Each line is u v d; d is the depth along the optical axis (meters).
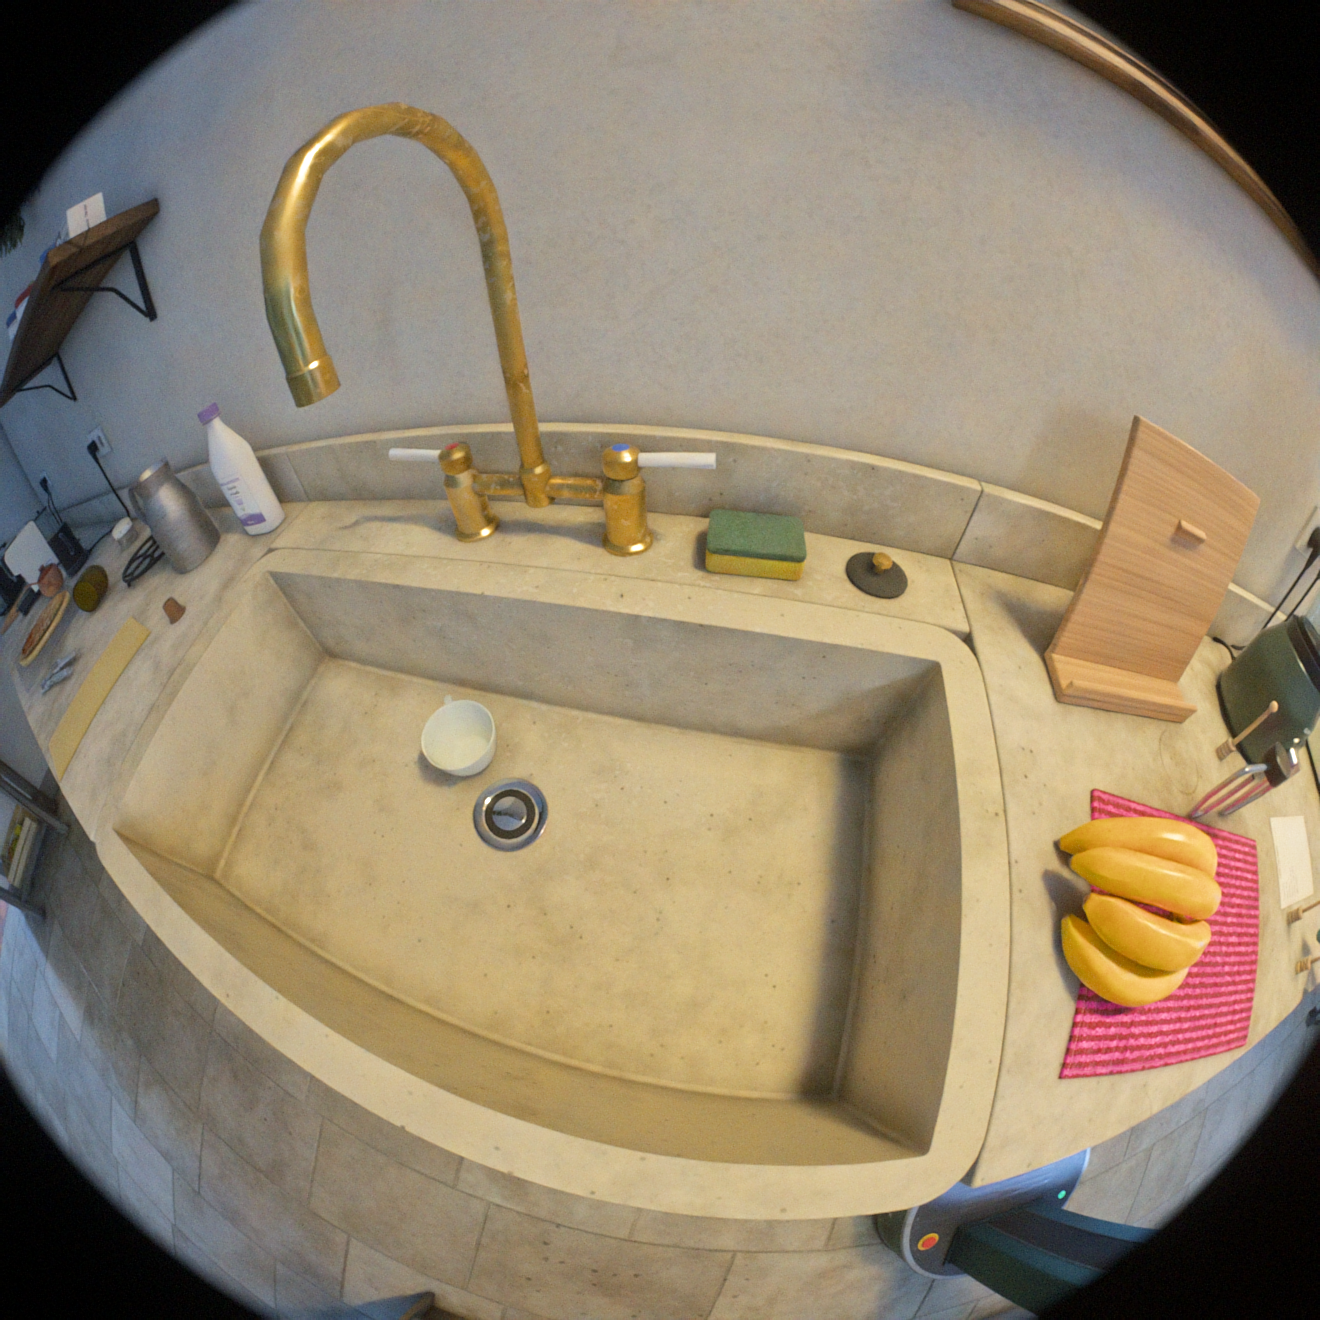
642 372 0.411
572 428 0.457
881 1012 0.303
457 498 0.462
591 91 0.190
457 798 0.519
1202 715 0.309
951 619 0.413
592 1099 0.253
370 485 0.562
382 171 0.244
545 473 0.435
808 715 0.492
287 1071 0.684
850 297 0.307
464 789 0.526
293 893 0.429
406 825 0.496
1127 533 0.273
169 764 0.369
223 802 0.454
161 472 0.426
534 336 0.396
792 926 0.421
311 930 0.404
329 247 0.308
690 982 0.392
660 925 0.430
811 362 0.366
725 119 0.202
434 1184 0.553
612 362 0.408
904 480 0.412
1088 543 0.382
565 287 0.351
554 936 0.423
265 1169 0.425
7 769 0.700
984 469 0.391
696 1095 0.304
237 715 0.484
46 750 0.313
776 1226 0.492
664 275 0.329
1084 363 0.261
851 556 0.463
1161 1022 0.136
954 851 0.288
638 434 0.446
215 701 0.446
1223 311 0.119
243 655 0.490
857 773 0.522
